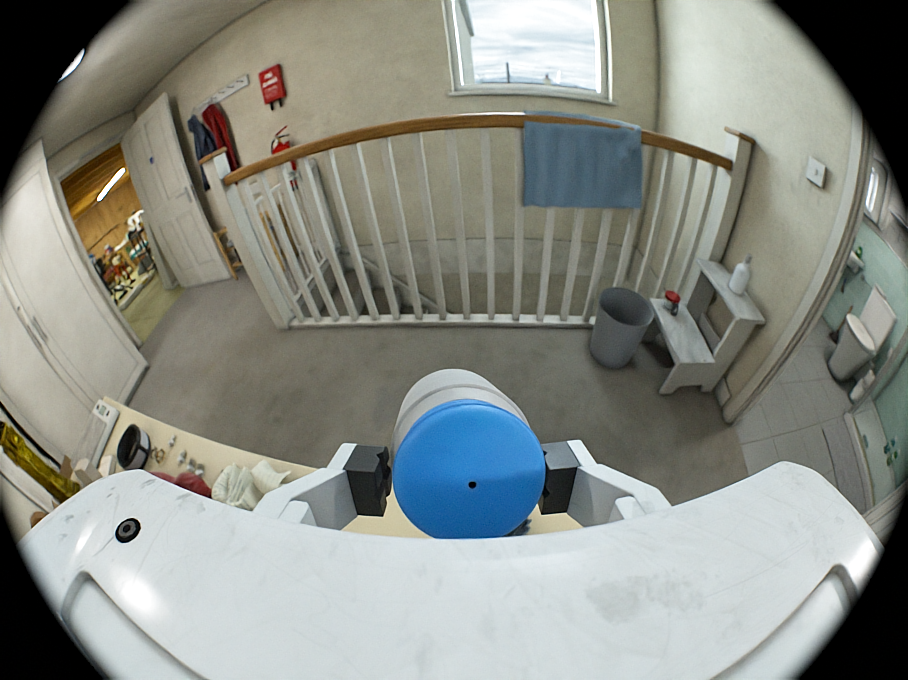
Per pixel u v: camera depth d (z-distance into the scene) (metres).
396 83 1.364
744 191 0.734
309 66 1.212
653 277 1.785
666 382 1.111
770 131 0.425
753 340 0.835
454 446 0.068
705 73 0.614
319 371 1.454
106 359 1.178
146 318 2.268
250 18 0.766
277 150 1.557
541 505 0.082
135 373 1.476
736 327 0.821
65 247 0.646
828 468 0.581
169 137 1.218
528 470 0.069
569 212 1.937
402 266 2.450
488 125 0.845
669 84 0.954
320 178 1.891
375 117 1.549
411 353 1.477
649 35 0.792
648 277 1.862
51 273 0.560
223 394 1.403
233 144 1.590
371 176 1.884
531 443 0.070
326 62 1.207
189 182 1.592
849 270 0.802
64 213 0.668
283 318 1.644
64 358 0.754
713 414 1.039
